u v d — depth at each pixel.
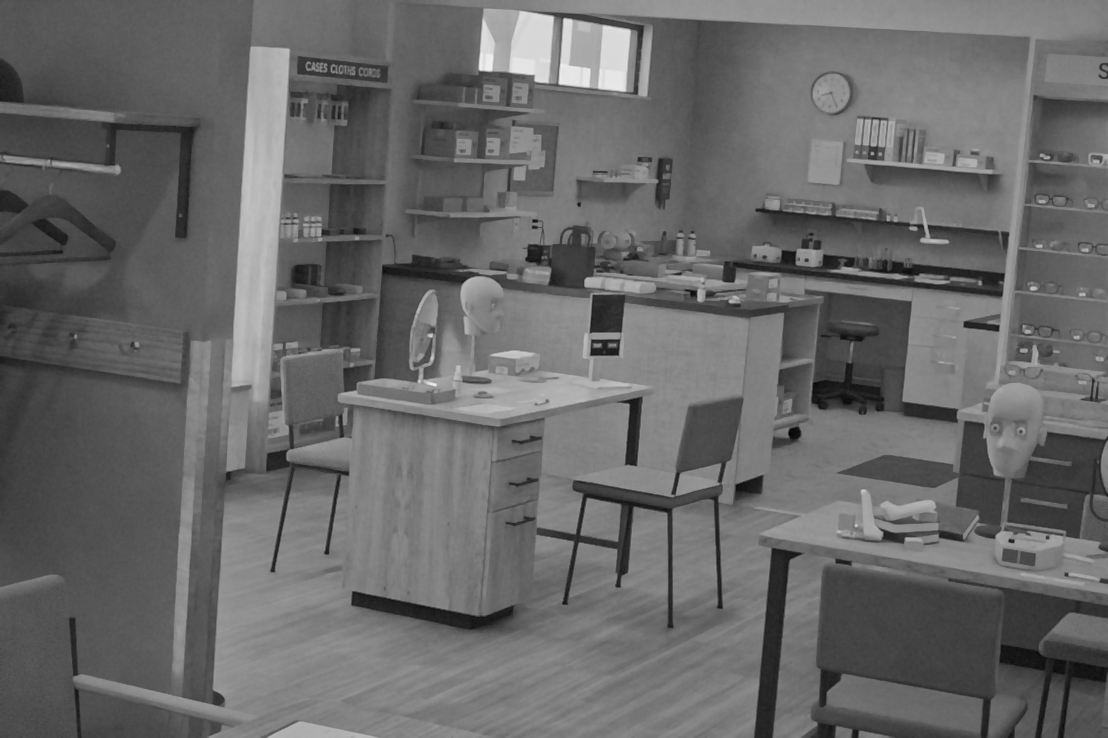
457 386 7.354
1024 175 8.901
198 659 4.767
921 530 5.342
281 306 10.263
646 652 6.993
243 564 7.826
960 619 4.589
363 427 7.218
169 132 4.623
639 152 13.990
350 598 7.424
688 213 14.810
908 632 4.645
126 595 4.775
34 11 4.768
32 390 4.855
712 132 14.681
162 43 4.613
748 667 6.902
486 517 7.024
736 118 14.592
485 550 7.038
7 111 4.441
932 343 13.439
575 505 9.549
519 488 7.180
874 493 10.515
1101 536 5.931
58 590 3.804
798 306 11.686
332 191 10.526
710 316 9.857
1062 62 8.792
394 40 10.567
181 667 4.718
